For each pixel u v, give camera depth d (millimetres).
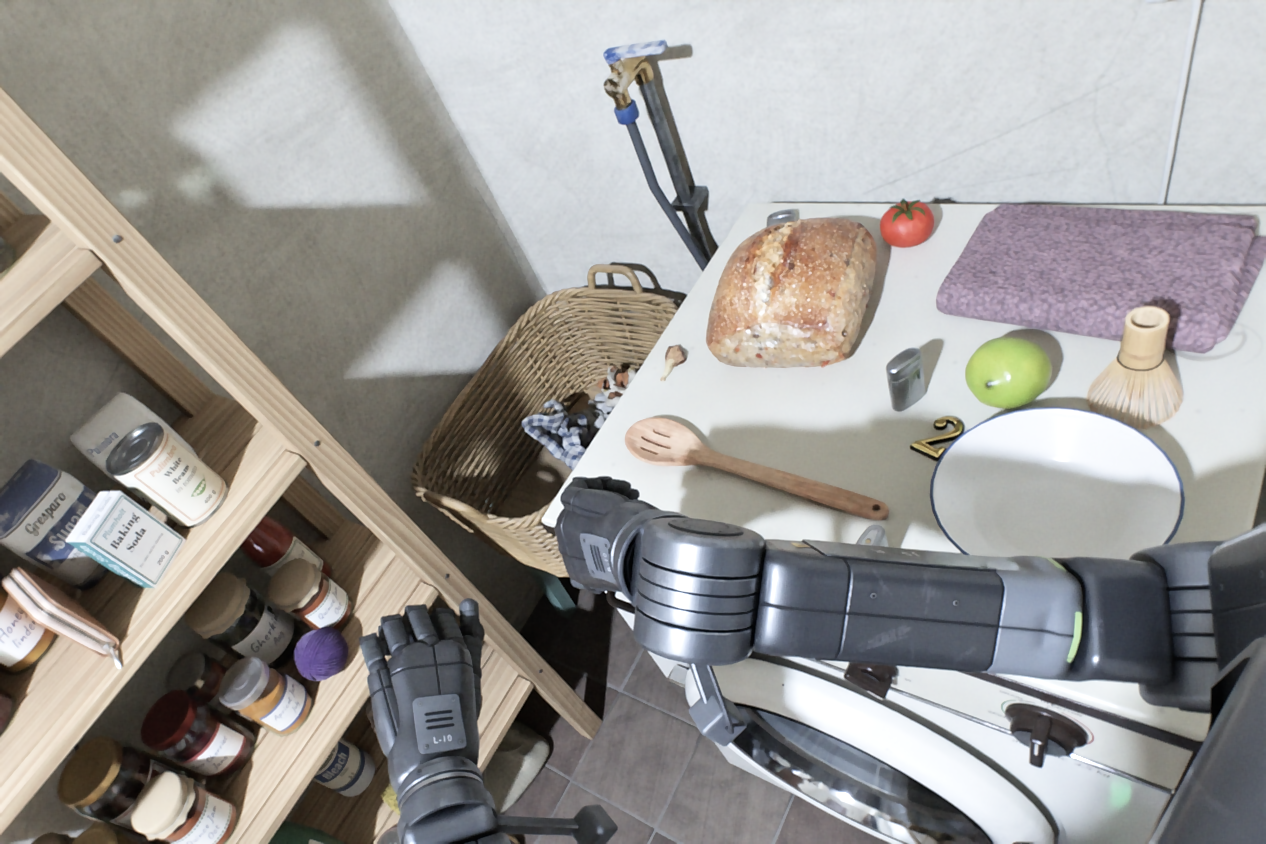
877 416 792
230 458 1005
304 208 1232
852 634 424
